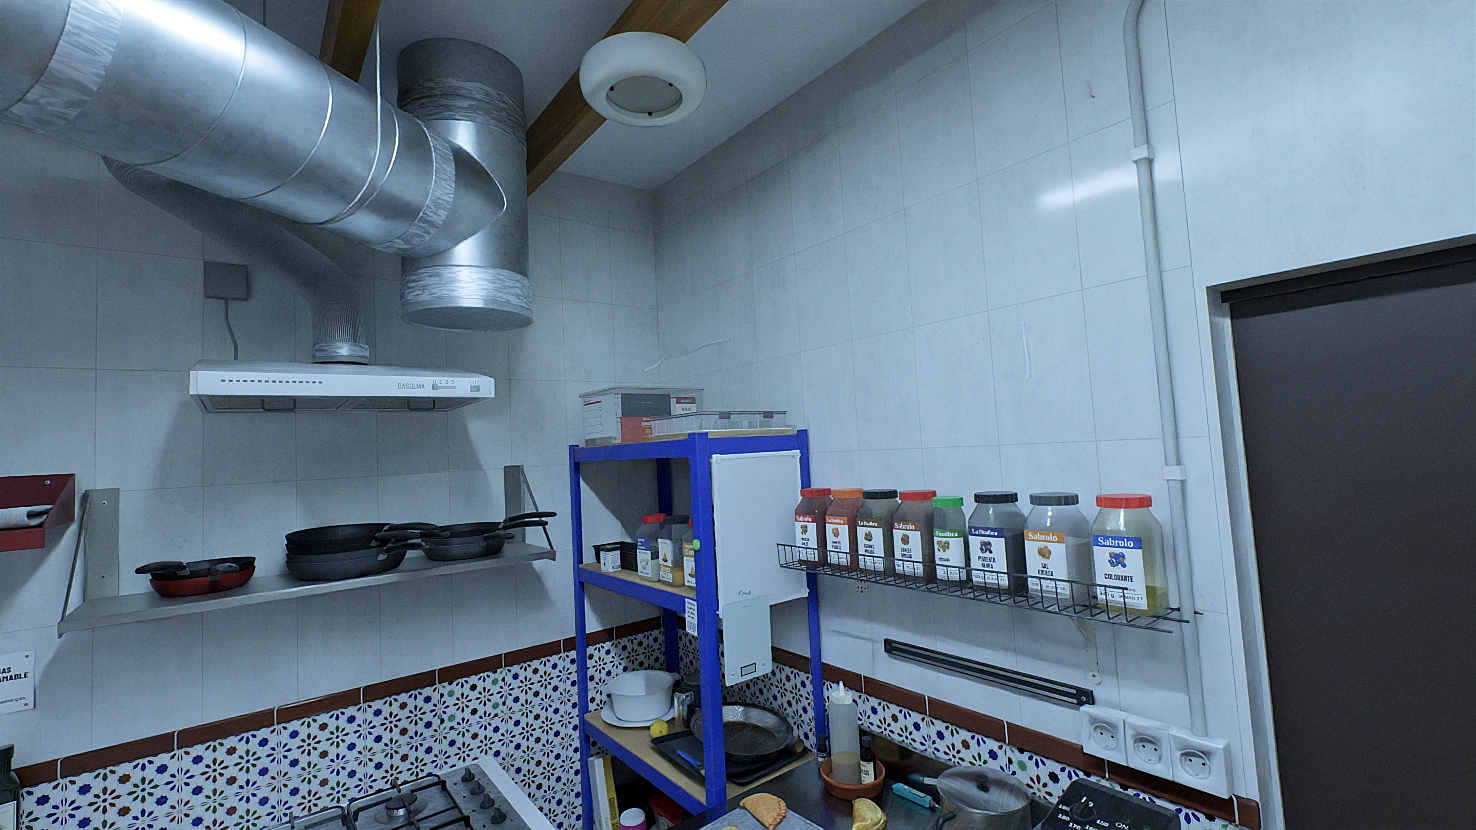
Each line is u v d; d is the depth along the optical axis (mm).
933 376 1517
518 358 2169
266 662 1684
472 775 1820
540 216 2262
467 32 1545
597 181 2422
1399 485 973
